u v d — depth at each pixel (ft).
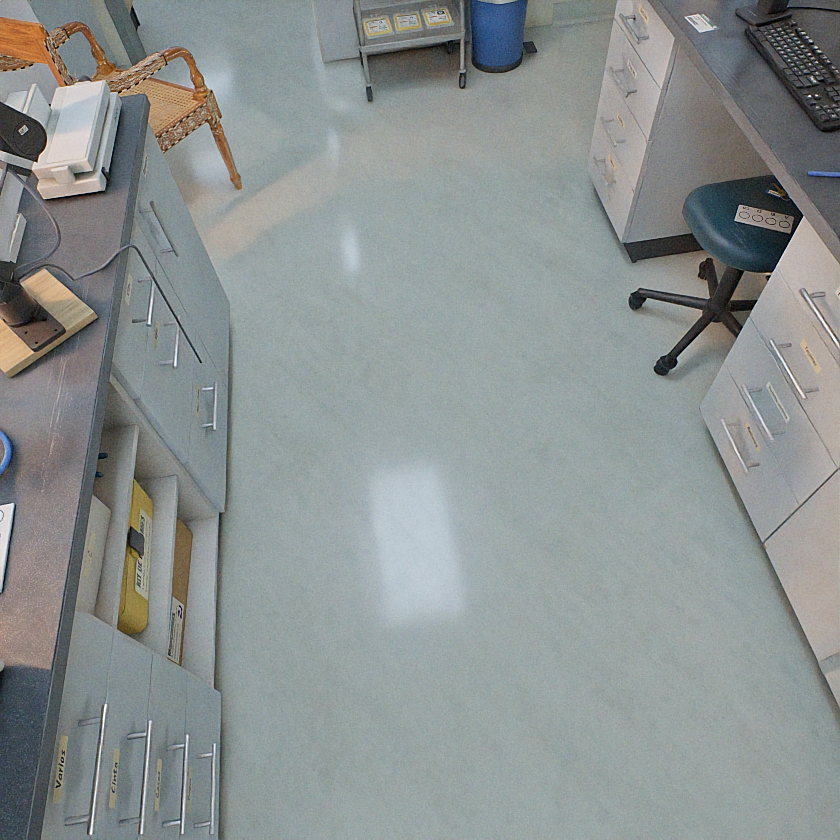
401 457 6.790
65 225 4.608
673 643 5.597
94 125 4.822
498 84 10.497
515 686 5.489
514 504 6.412
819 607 4.971
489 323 7.722
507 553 6.139
